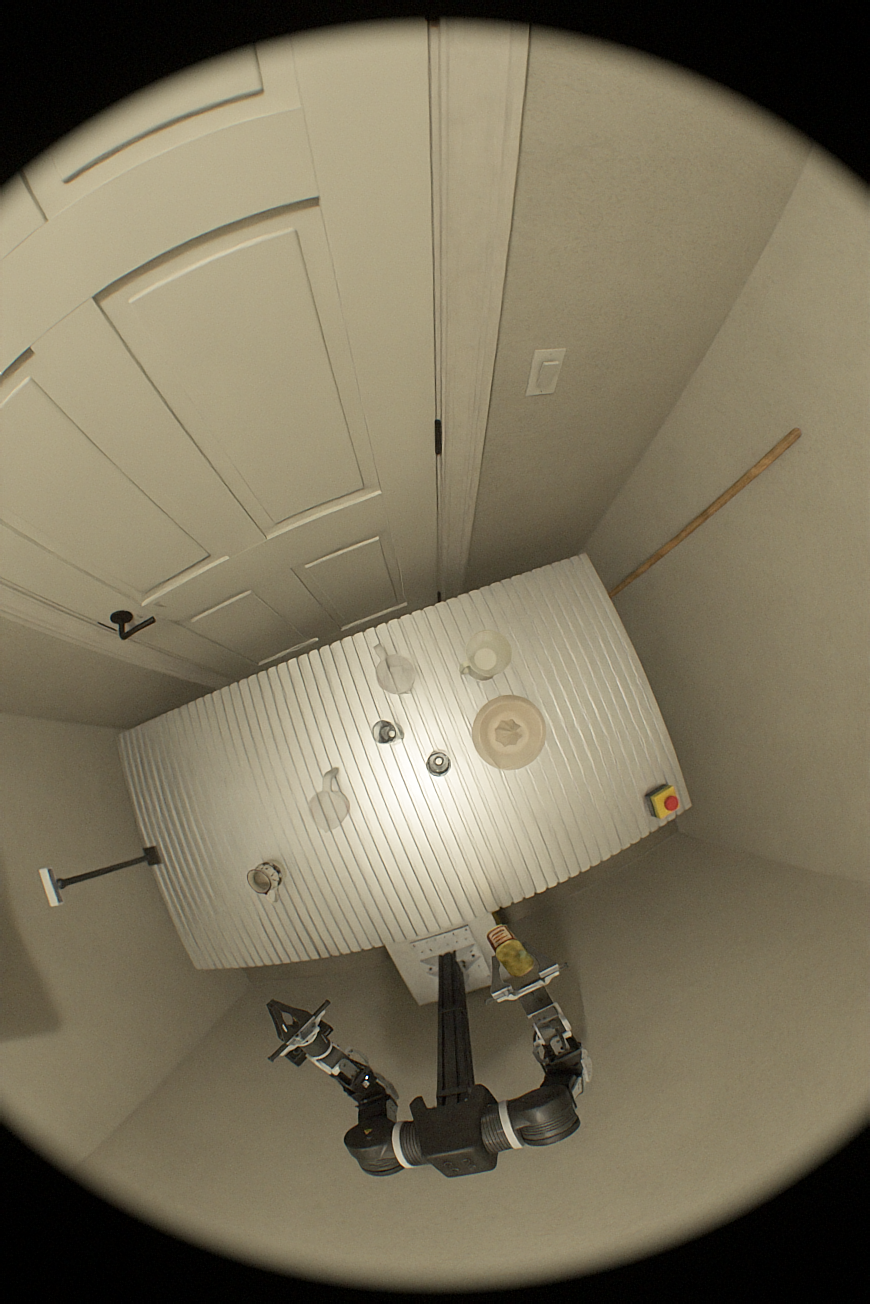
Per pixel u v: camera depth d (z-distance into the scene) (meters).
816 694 0.600
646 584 1.214
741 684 0.882
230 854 0.814
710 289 0.346
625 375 0.587
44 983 0.369
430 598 1.475
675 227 0.230
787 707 0.709
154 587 0.697
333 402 0.490
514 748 0.872
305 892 0.793
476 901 0.789
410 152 0.139
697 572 0.933
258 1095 0.488
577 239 0.276
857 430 0.291
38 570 0.425
